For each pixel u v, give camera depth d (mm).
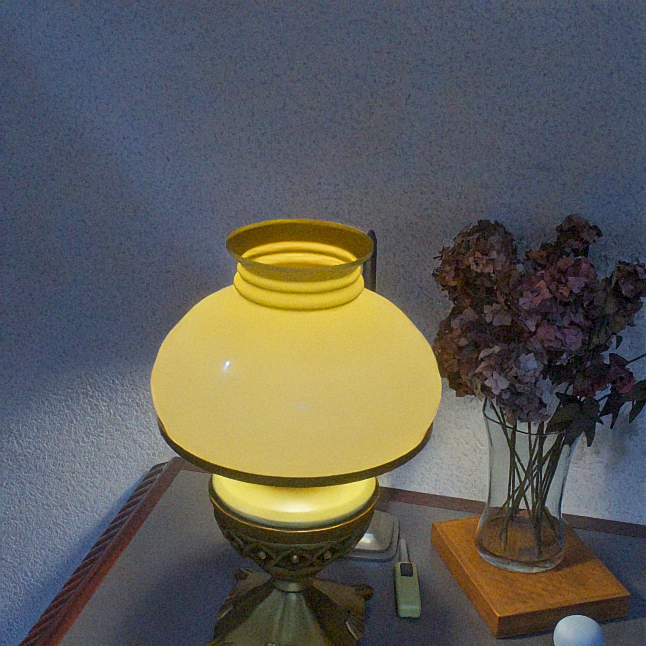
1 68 1474
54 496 1708
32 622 1809
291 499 1126
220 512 1139
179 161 1466
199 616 1277
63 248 1550
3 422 1679
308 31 1368
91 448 1661
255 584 1258
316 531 1109
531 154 1362
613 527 1467
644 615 1304
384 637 1254
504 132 1360
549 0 1294
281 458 1015
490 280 1329
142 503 1484
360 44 1360
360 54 1364
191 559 1376
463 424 1513
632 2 1275
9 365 1640
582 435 1480
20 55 1462
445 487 1554
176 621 1268
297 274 1027
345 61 1371
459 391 1270
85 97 1463
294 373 1017
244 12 1377
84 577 1350
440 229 1422
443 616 1291
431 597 1322
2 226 1559
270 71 1397
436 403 1097
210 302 1111
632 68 1301
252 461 1023
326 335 1041
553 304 1143
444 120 1371
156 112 1449
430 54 1346
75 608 1283
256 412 1010
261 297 1052
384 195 1422
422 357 1092
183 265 1519
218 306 1091
